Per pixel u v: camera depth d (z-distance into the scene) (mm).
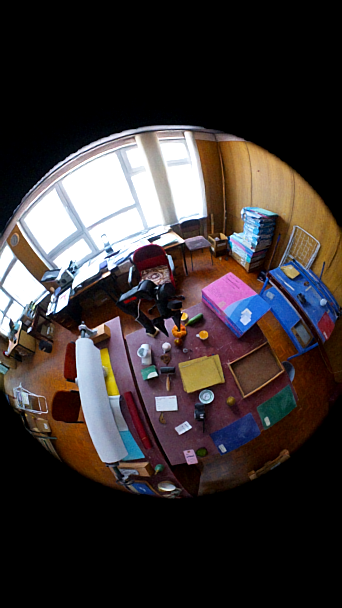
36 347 2382
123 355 1009
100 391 716
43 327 2321
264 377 712
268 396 636
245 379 745
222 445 531
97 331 1056
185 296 2168
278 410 551
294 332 1112
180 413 724
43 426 1010
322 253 809
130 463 491
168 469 461
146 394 834
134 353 1022
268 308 800
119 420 703
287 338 1429
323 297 813
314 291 918
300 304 907
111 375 929
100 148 566
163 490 283
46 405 1458
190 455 529
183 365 879
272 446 697
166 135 661
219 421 640
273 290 1485
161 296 562
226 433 578
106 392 774
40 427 897
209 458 873
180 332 1003
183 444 591
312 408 736
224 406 690
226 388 752
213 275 2290
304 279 1025
